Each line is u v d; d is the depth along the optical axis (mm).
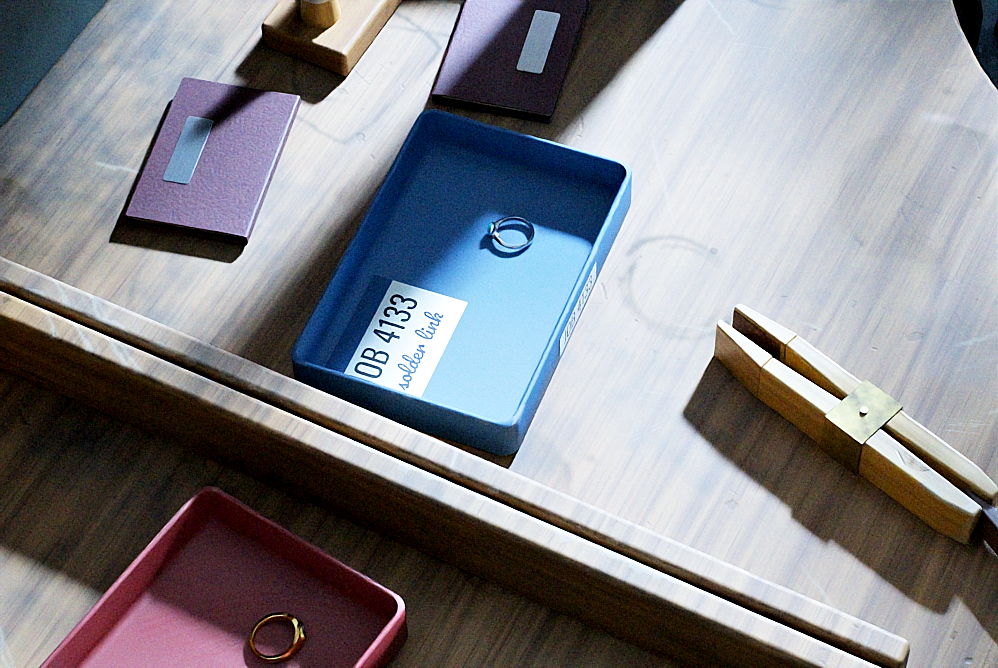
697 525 1063
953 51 1231
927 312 1131
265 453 1054
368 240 1147
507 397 1102
